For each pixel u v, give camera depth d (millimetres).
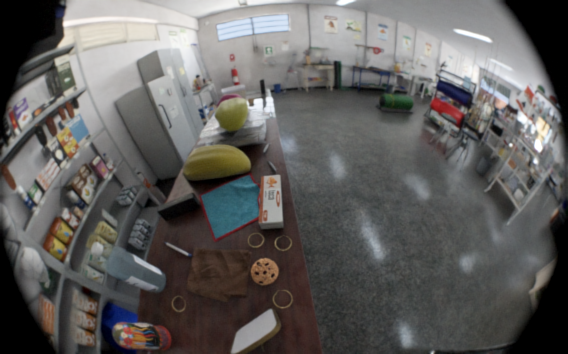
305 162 2134
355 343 701
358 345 683
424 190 1587
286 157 2245
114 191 1209
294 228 486
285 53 4088
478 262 768
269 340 263
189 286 351
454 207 1323
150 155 1774
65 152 454
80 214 564
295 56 3824
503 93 2395
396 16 2632
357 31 3542
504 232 784
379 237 1289
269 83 4746
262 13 3095
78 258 560
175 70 1920
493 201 1170
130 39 1097
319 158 2173
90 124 847
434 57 3748
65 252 346
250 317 307
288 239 461
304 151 2315
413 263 1041
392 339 643
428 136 2505
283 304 329
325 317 889
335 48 4014
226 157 607
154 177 1987
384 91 4914
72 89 400
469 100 1709
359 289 1001
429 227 1242
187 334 257
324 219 1503
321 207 1606
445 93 2272
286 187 611
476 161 1850
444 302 688
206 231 496
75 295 309
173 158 1880
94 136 726
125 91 1302
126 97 1171
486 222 1020
